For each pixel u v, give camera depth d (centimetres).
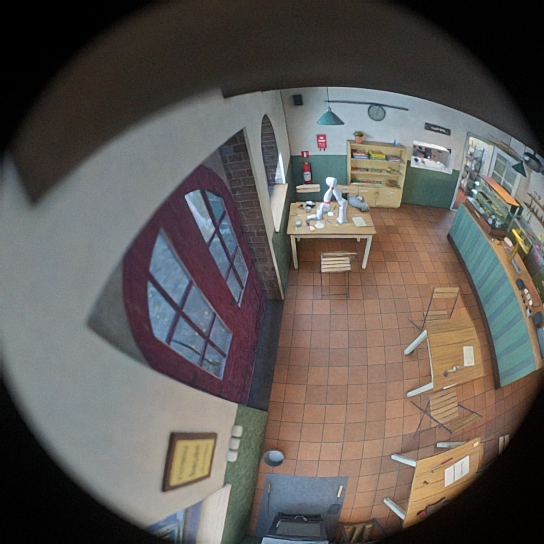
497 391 118.7
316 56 6.8
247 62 7.5
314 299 293.1
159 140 52.7
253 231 213.0
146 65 6.8
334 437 166.0
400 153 326.9
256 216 198.1
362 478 120.6
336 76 13.5
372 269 309.3
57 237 24.6
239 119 118.4
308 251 356.4
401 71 6.1
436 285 263.8
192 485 50.5
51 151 10.5
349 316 265.6
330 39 5.7
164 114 51.3
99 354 33.9
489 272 191.6
